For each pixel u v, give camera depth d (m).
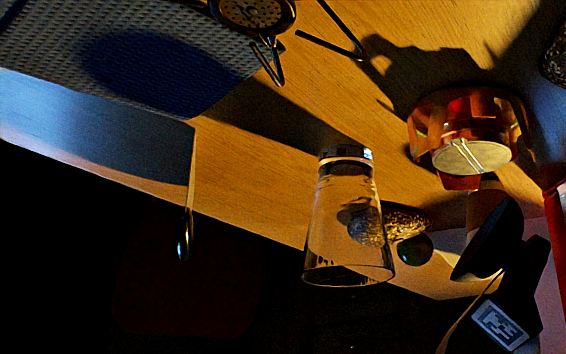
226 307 1.425
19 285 1.893
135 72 0.402
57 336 1.971
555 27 0.401
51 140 0.500
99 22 0.351
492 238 0.174
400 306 2.336
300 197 0.672
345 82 0.447
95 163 0.548
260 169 0.589
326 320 2.440
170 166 0.567
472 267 0.177
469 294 1.332
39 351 1.902
